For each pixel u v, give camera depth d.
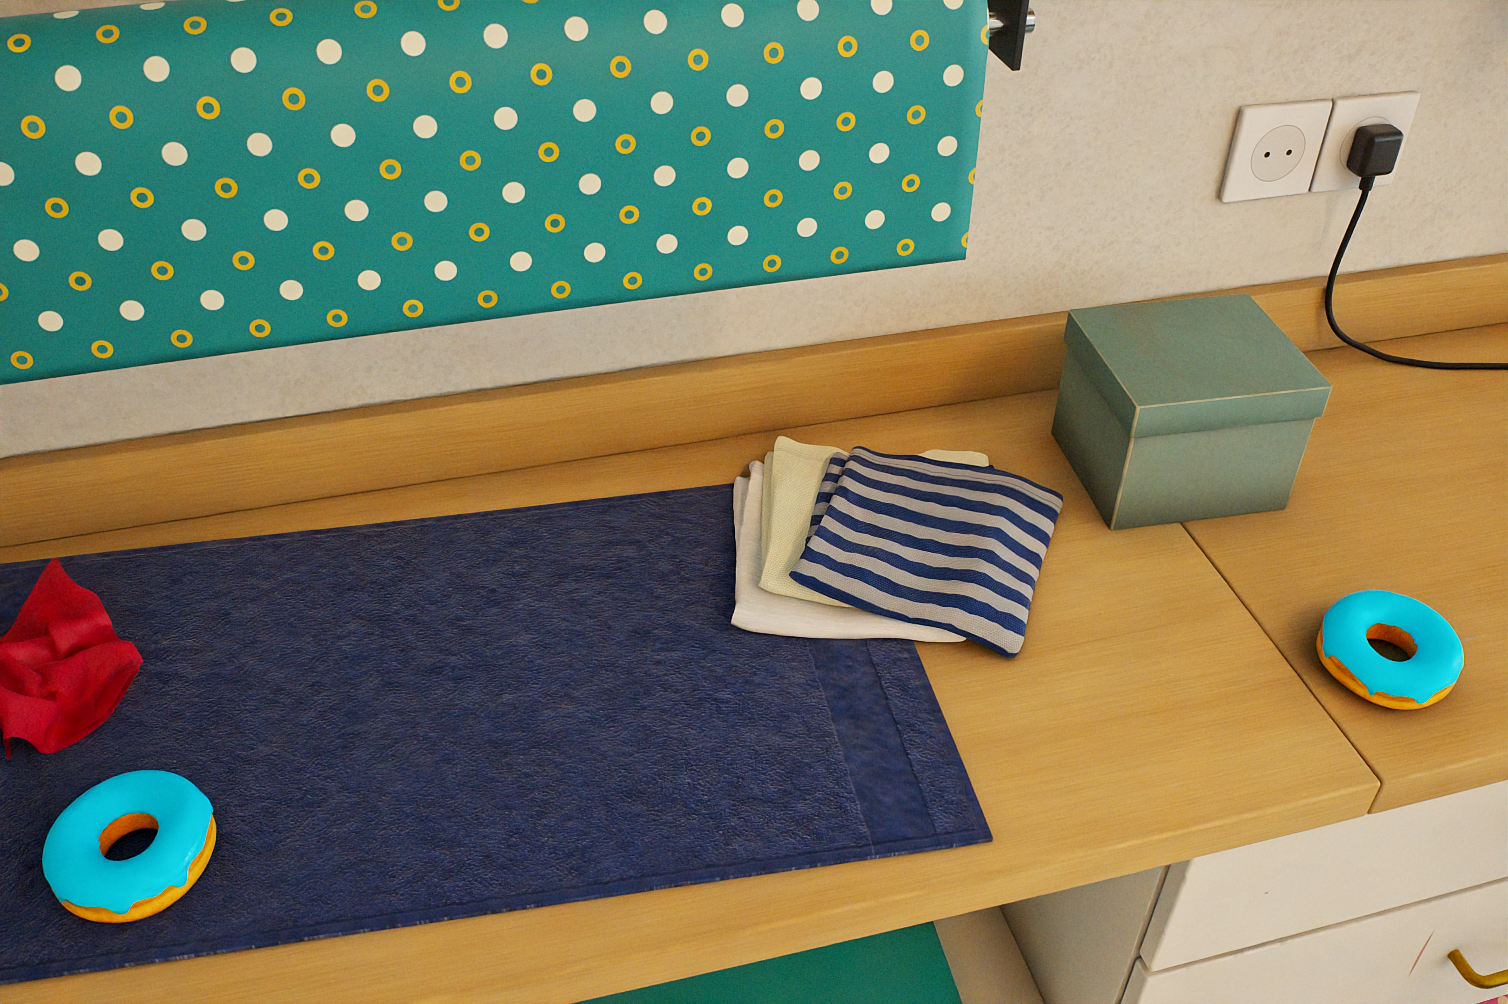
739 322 1.089
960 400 1.171
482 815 0.824
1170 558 1.019
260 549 1.011
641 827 0.819
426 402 1.047
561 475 1.091
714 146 0.803
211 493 1.034
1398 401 1.183
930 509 1.020
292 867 0.793
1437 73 1.111
